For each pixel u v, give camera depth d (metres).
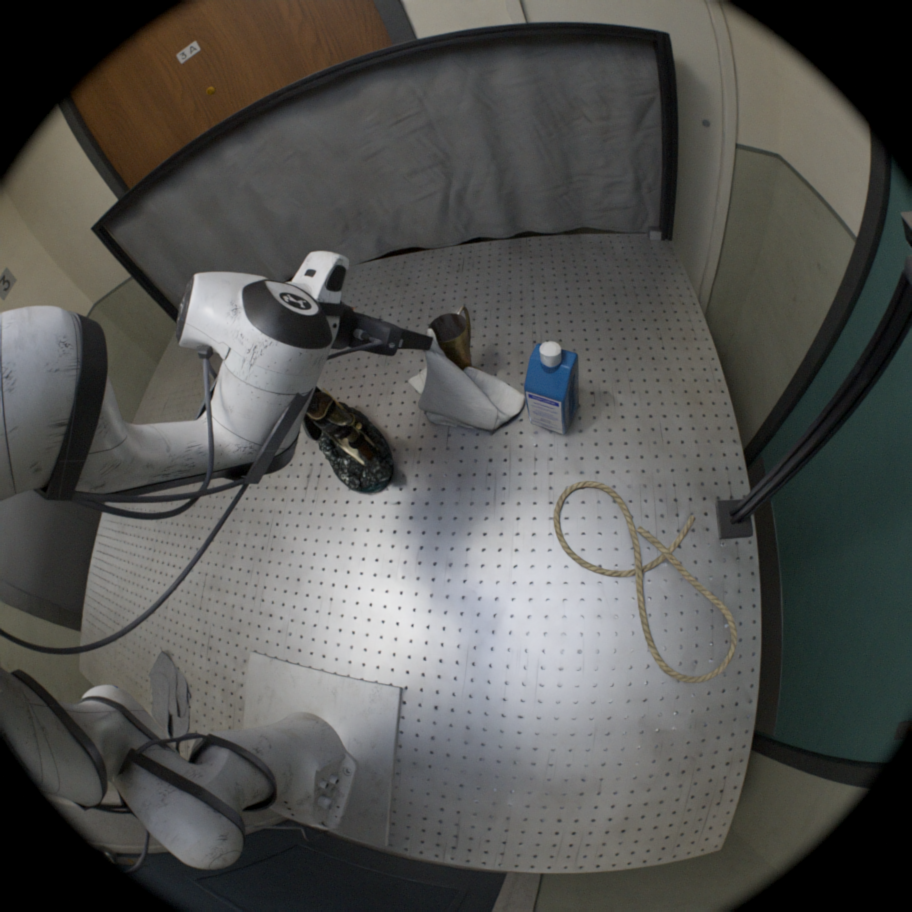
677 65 0.451
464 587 0.604
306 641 0.622
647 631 0.497
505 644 0.551
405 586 0.627
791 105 0.359
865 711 0.327
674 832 0.337
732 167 0.646
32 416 0.118
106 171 0.643
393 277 0.974
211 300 0.306
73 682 0.926
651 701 0.457
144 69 0.368
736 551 0.512
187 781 0.232
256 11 0.346
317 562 0.682
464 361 0.694
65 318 0.140
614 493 0.597
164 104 0.530
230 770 0.303
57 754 0.104
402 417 0.769
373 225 0.950
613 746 0.442
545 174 0.761
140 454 0.237
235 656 0.639
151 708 0.618
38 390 0.120
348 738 0.522
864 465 0.527
